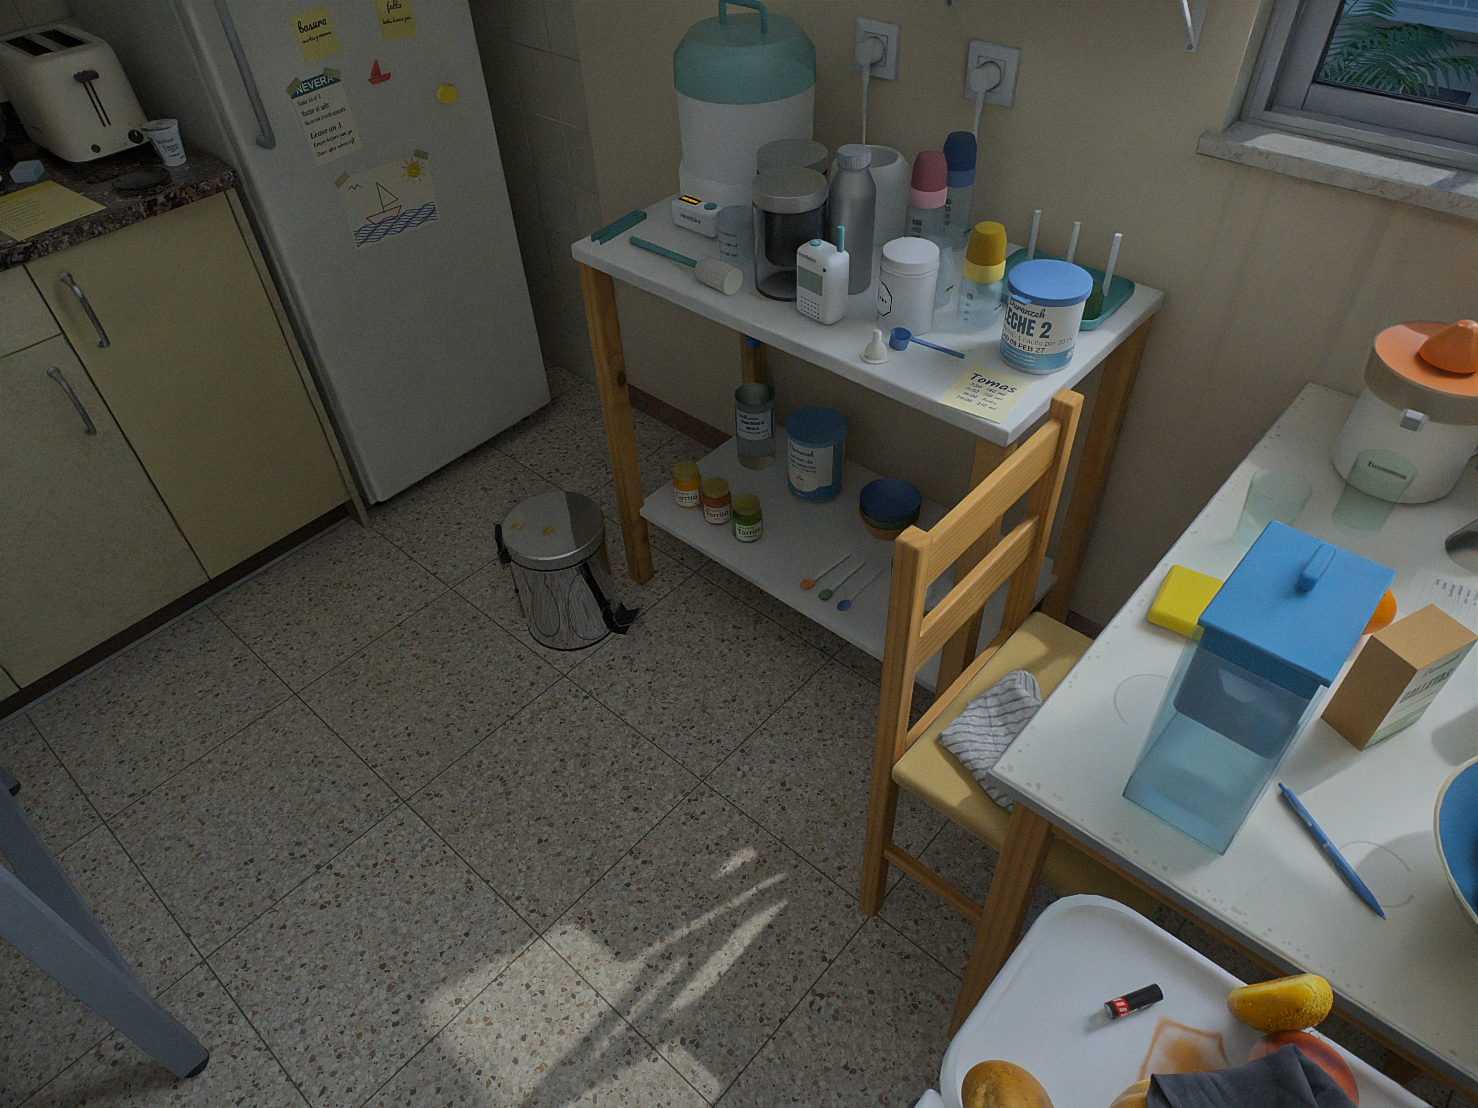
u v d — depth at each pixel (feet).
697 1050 4.933
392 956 5.346
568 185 7.884
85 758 6.384
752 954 5.276
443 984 5.224
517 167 8.223
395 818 5.969
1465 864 2.801
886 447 7.037
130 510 6.404
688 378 8.215
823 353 4.611
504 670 6.784
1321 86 4.332
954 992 5.089
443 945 5.380
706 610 7.119
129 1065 4.989
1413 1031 2.595
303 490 7.318
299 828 5.945
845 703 6.463
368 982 5.248
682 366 8.179
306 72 5.889
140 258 5.776
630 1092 4.805
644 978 5.205
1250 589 2.664
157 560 6.699
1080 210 5.071
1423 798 3.090
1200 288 4.869
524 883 5.627
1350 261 4.349
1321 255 4.415
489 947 5.361
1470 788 2.863
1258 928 2.811
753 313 4.890
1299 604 2.617
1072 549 6.027
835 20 5.433
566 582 6.426
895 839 5.735
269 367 6.683
